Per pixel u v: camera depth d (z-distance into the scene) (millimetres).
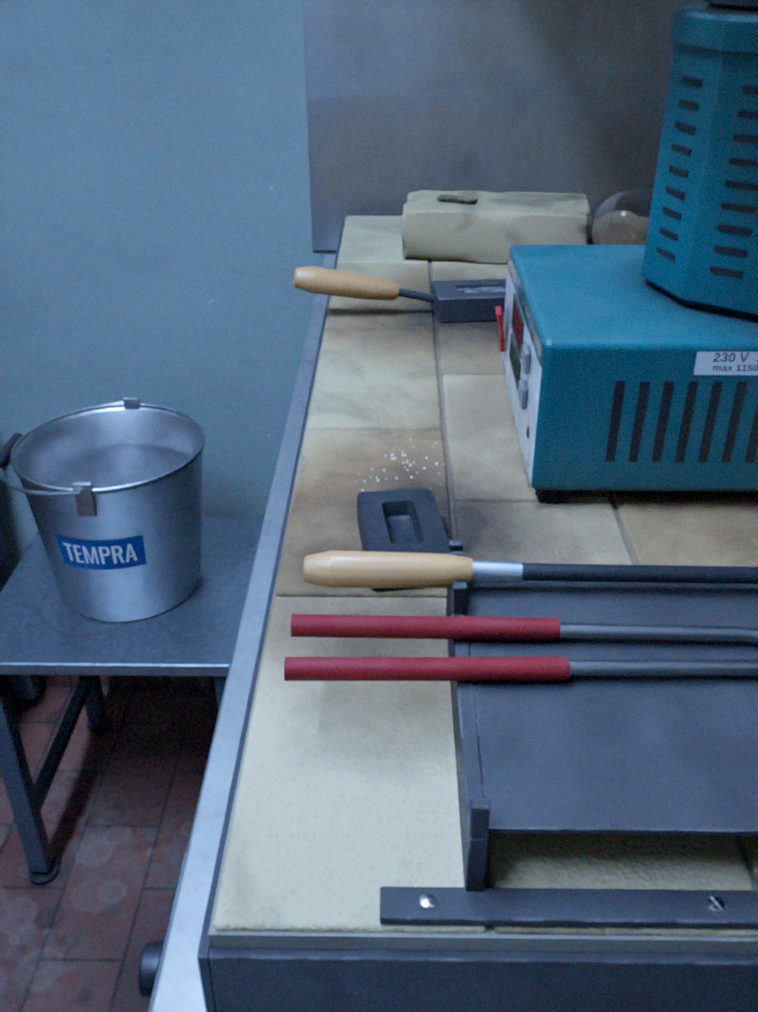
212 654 1290
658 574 521
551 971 397
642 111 1353
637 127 1364
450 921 392
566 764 421
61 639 1317
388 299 1009
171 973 446
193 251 1469
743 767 419
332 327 996
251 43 1319
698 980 399
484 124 1364
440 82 1336
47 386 1588
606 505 685
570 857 424
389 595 595
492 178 1402
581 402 635
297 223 1445
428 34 1305
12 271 1489
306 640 553
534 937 394
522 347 681
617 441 650
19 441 1320
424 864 420
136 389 1589
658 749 428
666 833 391
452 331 986
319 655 542
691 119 623
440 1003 409
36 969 1390
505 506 684
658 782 412
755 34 566
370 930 395
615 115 1356
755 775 415
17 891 1503
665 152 655
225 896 406
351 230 1321
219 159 1399
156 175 1412
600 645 491
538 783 411
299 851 426
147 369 1571
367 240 1278
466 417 809
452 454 752
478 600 524
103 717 1788
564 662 461
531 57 1319
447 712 502
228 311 1518
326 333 980
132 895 1497
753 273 627
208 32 1313
